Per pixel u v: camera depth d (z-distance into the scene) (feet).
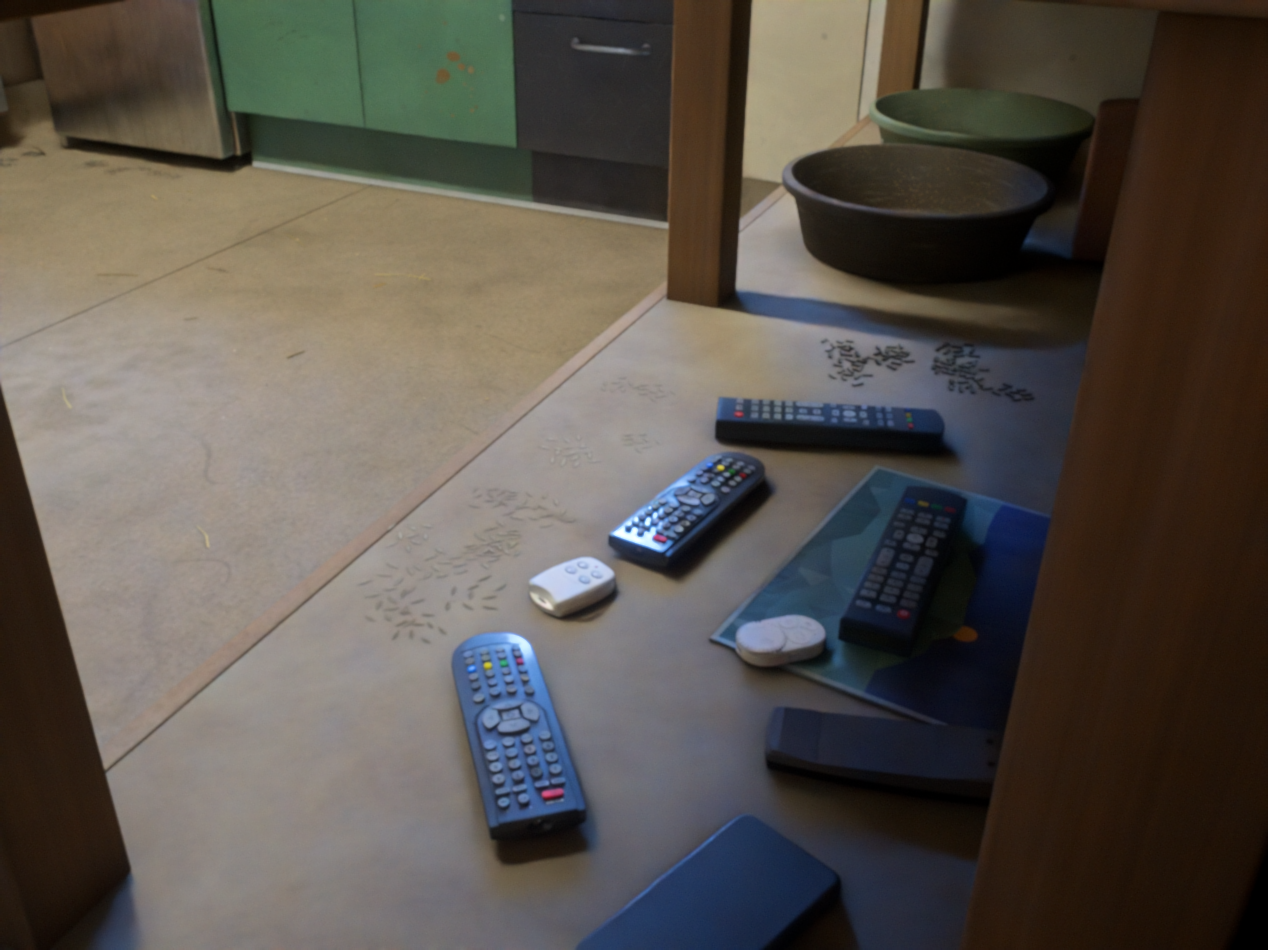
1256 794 0.936
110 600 4.656
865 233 4.707
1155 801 0.976
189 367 6.534
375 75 8.916
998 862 1.070
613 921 2.013
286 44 9.112
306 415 6.051
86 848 2.031
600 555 3.057
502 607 2.857
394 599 2.875
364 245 8.319
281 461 5.634
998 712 2.537
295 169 9.862
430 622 2.801
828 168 5.388
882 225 4.645
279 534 5.083
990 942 1.116
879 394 3.902
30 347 6.739
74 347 6.747
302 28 8.992
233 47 9.322
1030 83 7.117
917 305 4.590
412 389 6.330
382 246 8.306
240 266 7.923
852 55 7.461
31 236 8.395
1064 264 5.017
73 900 2.029
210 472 5.535
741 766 2.399
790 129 7.827
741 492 3.239
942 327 4.403
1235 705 0.910
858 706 2.562
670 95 8.056
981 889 1.093
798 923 2.020
